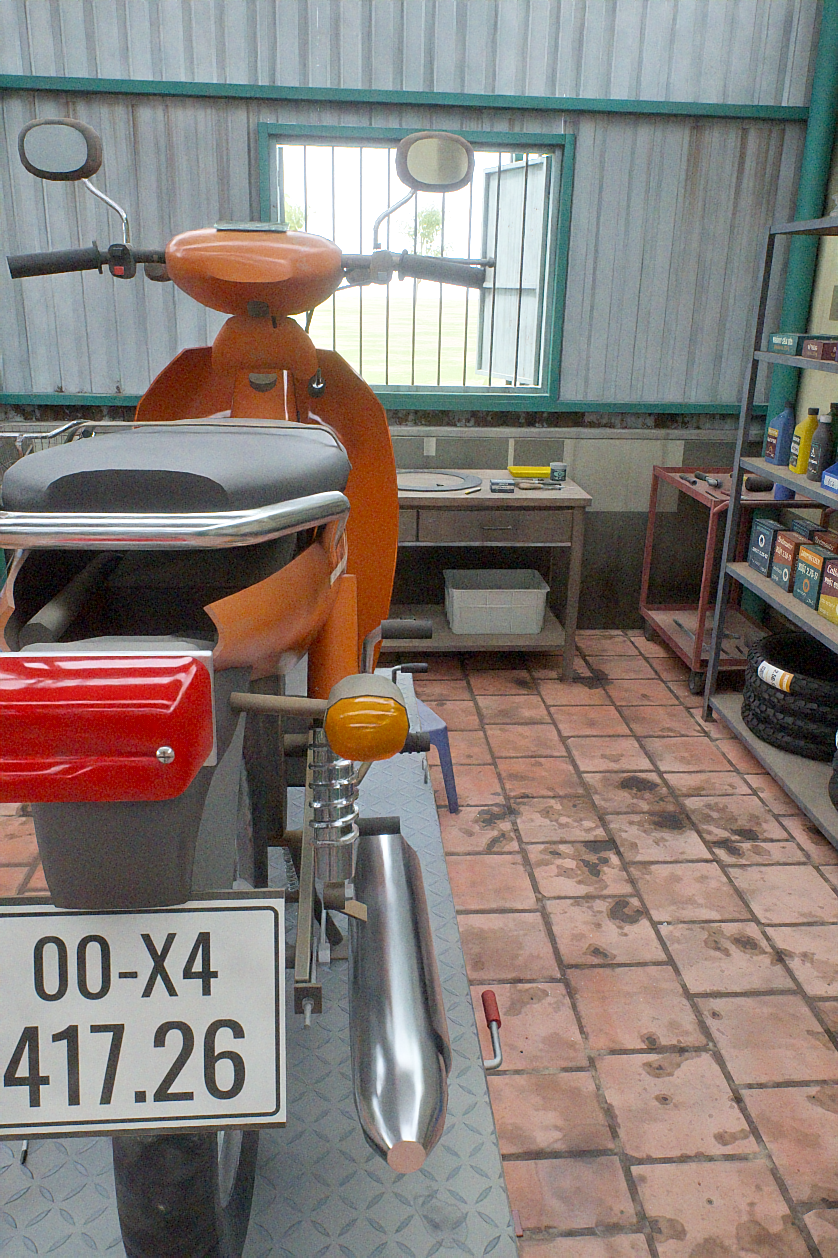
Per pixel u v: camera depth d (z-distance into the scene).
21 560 0.687
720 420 4.471
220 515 0.549
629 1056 2.074
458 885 2.654
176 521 0.538
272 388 1.651
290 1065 1.251
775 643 3.483
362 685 0.587
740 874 2.735
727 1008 2.221
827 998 2.263
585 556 4.553
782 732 3.240
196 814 0.568
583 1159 1.826
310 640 0.912
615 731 3.604
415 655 4.301
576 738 3.540
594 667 4.213
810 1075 2.036
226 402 1.713
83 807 0.533
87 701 0.509
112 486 0.621
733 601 4.555
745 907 2.592
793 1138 1.883
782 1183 1.789
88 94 3.854
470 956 2.373
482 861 2.767
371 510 1.701
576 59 3.953
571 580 3.912
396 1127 0.808
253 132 3.947
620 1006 2.219
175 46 3.811
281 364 1.684
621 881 2.688
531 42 3.904
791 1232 1.694
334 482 0.792
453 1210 1.060
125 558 0.942
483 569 4.319
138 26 3.779
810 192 4.002
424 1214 1.054
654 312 4.286
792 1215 1.727
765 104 4.044
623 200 4.144
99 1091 0.588
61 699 0.521
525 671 4.149
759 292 3.206
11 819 2.923
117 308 4.110
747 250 4.229
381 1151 0.809
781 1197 1.759
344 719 0.622
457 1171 1.107
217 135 3.934
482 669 4.166
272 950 0.591
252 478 0.648
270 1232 1.030
